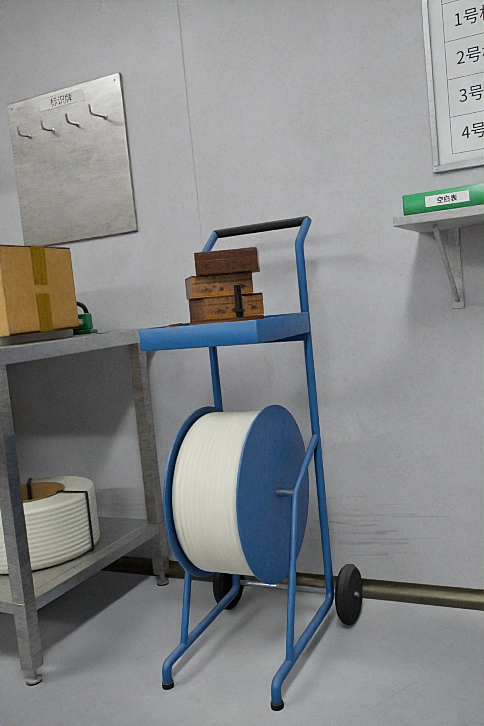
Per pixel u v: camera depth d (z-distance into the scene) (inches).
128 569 89.47
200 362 82.09
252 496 58.10
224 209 78.34
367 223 71.38
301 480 62.93
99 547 76.14
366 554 75.74
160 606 77.76
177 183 80.59
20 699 61.32
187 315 82.11
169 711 57.26
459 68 65.55
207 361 81.65
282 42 73.07
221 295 60.71
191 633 65.02
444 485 71.09
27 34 87.52
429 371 70.39
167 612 76.04
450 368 69.43
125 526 82.76
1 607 64.08
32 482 82.08
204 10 76.54
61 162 86.97
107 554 73.75
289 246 75.43
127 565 90.02
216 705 57.46
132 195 82.99
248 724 54.45
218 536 57.66
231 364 80.29
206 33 76.76
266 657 64.39
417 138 68.21
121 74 82.17
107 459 89.95
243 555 57.60
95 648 69.40
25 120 88.68
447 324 69.05
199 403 82.82
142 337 60.49
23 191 90.21
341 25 70.15
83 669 65.48
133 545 77.94
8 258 64.78
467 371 68.74
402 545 73.82
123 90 82.31
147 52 80.29
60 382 91.89
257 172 76.05
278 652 65.09
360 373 73.61
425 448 71.50
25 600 62.70
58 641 71.70
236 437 59.14
